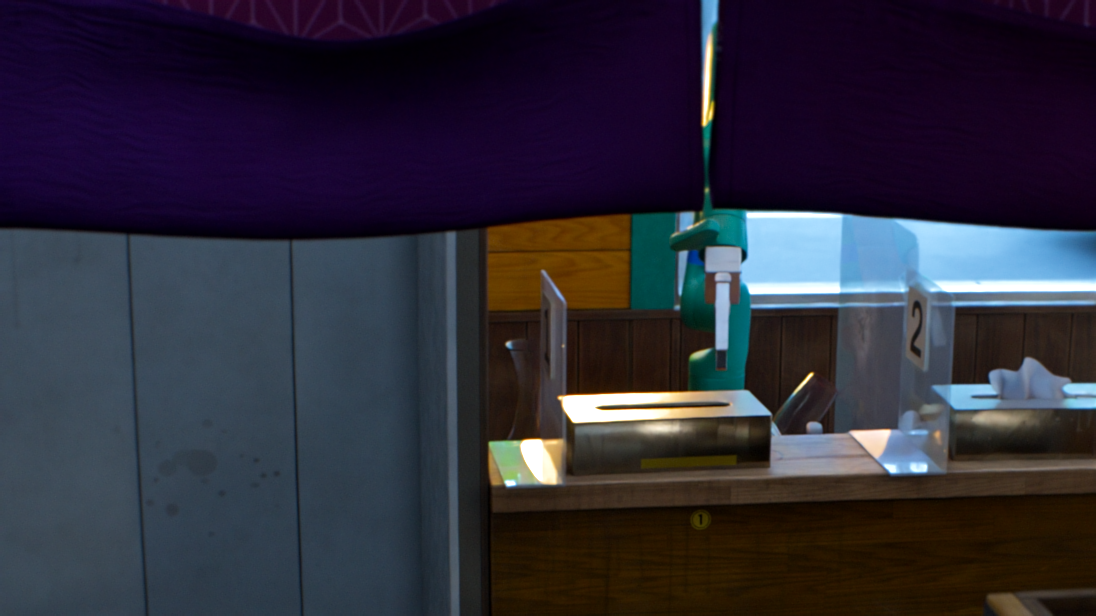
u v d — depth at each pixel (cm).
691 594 285.8
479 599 280.8
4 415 313.6
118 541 322.8
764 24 184.8
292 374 320.1
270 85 180.3
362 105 182.4
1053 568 294.4
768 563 286.5
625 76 184.4
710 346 467.9
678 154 185.0
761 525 284.6
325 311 318.0
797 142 187.7
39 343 311.3
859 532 287.5
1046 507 291.4
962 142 190.3
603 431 278.5
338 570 330.8
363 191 181.3
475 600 280.8
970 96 190.0
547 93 184.1
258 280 314.7
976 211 191.9
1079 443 292.1
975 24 186.9
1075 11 193.9
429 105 183.3
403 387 323.8
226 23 175.2
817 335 471.5
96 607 325.3
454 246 265.9
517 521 278.2
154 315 313.4
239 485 323.7
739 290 339.4
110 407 316.3
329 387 321.7
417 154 182.5
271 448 322.9
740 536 284.6
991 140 190.7
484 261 267.3
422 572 330.9
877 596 290.8
